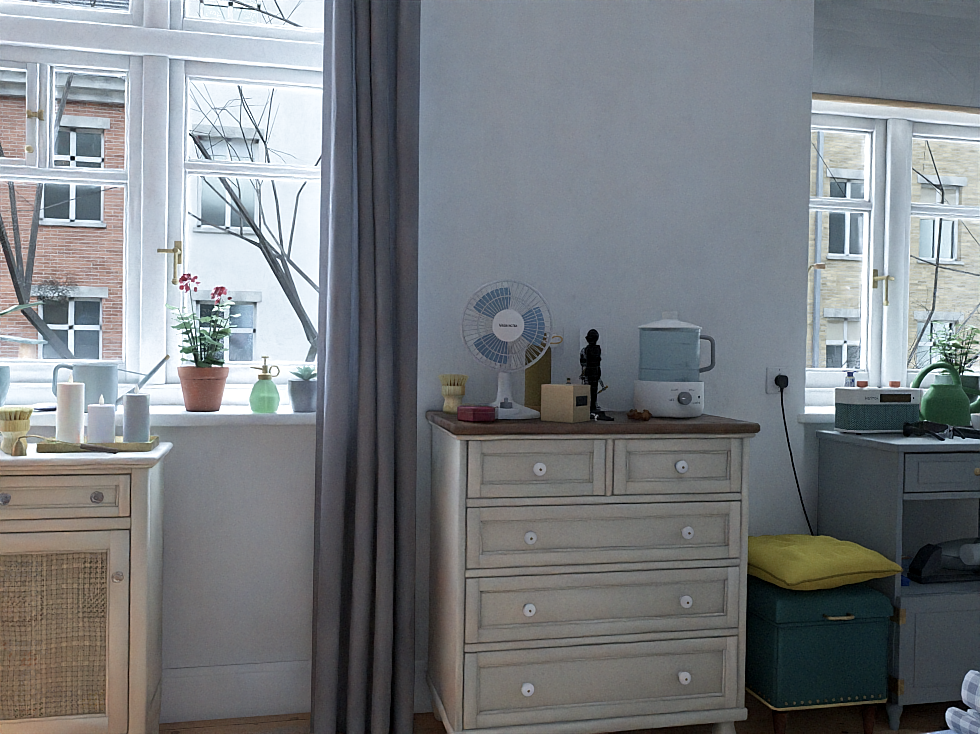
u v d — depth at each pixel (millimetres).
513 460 2067
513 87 2475
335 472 2200
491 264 2470
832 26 2954
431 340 2436
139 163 2575
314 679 2297
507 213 2478
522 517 2066
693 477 2170
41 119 2502
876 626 2268
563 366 2522
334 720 2208
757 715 2450
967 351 2901
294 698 2412
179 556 2355
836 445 2598
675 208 2591
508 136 2474
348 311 2194
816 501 2780
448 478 2152
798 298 2686
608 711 2123
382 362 2215
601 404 2550
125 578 1978
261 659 2408
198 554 2366
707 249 2616
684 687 2175
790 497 2692
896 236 3113
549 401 2125
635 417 2216
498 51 2463
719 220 2623
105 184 2568
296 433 2418
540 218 2499
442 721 2377
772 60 2652
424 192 2424
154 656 2120
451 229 2443
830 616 2210
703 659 2185
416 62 2232
